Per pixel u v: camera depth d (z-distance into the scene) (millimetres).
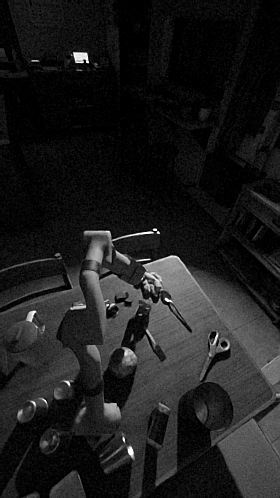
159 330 820
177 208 2561
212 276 1906
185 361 751
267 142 1525
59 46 3402
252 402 681
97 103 3736
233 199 1915
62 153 3364
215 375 727
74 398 646
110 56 3583
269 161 1584
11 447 580
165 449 595
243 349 790
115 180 2910
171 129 2594
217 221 2308
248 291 1816
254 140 1503
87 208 2461
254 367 751
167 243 2153
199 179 2382
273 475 770
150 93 2460
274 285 1696
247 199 1520
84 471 557
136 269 717
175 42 2303
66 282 1069
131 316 852
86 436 583
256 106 1508
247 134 1685
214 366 746
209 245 2168
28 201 1961
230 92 1716
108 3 3097
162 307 886
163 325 835
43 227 2205
